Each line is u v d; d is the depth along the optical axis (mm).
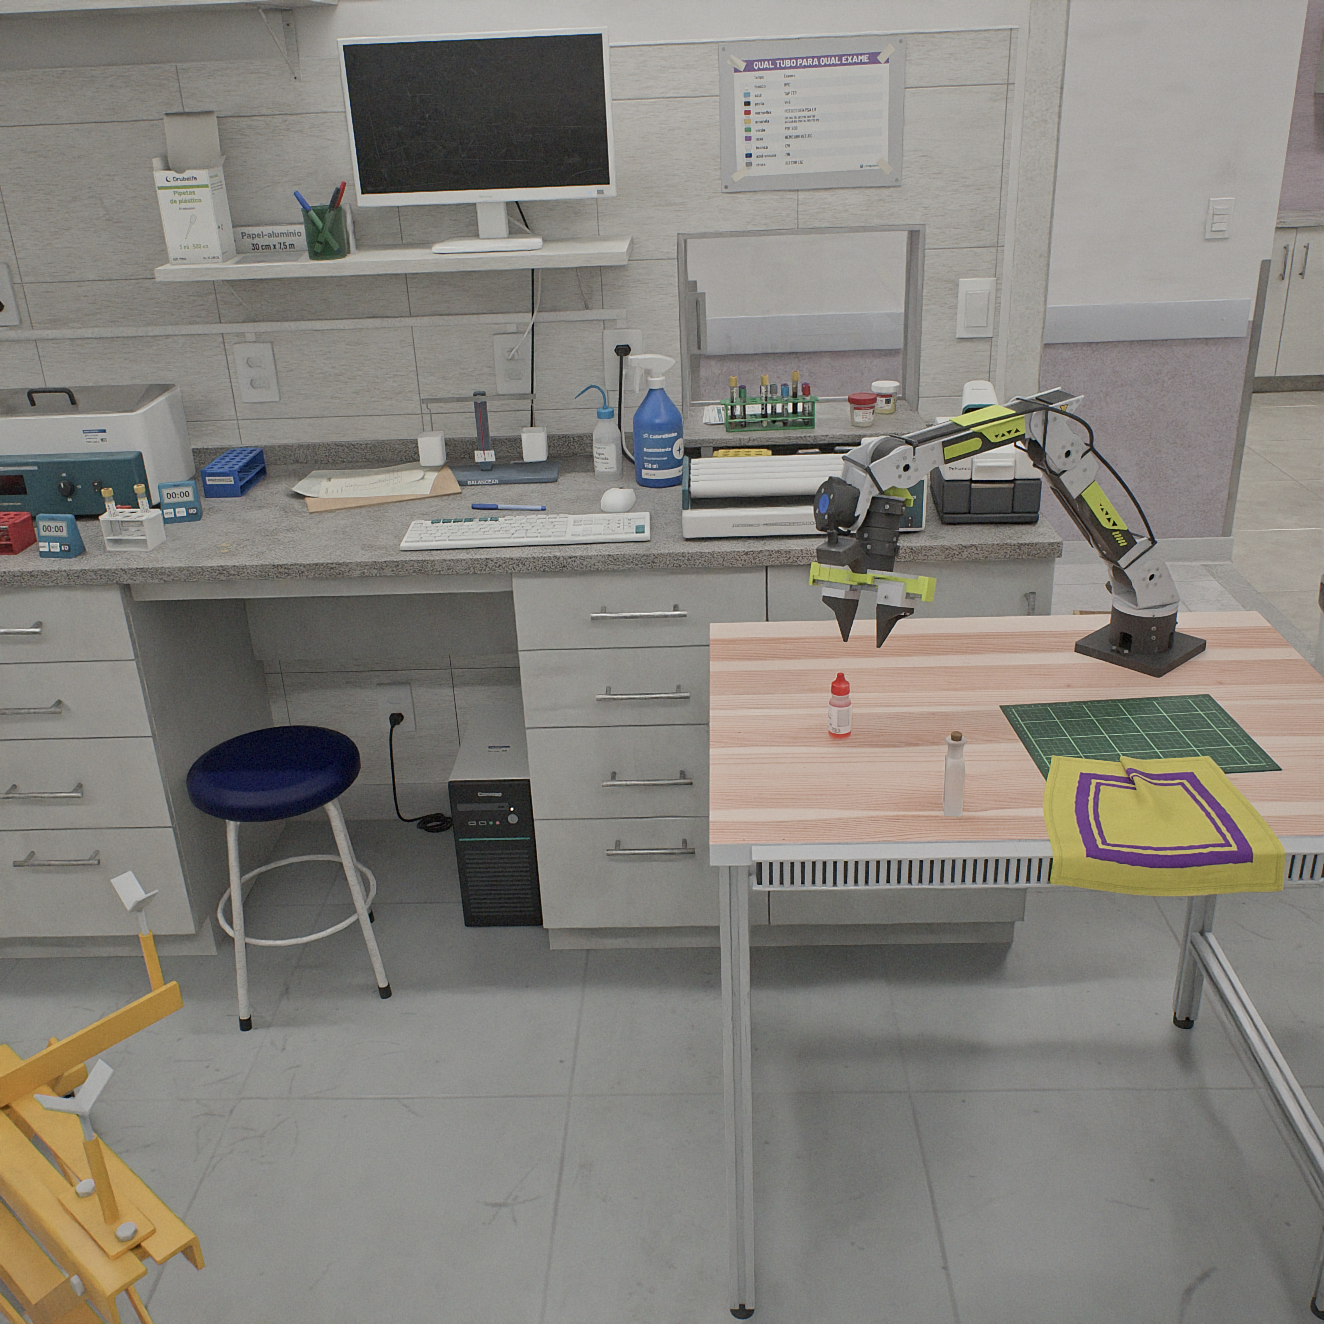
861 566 1758
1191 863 1520
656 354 2553
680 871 2570
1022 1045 2421
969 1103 2294
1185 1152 2173
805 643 2102
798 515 2282
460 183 2521
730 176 2624
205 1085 2411
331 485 2703
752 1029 2491
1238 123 4033
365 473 2777
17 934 2675
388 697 3121
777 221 2659
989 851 1543
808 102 2564
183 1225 1515
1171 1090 2303
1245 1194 2090
